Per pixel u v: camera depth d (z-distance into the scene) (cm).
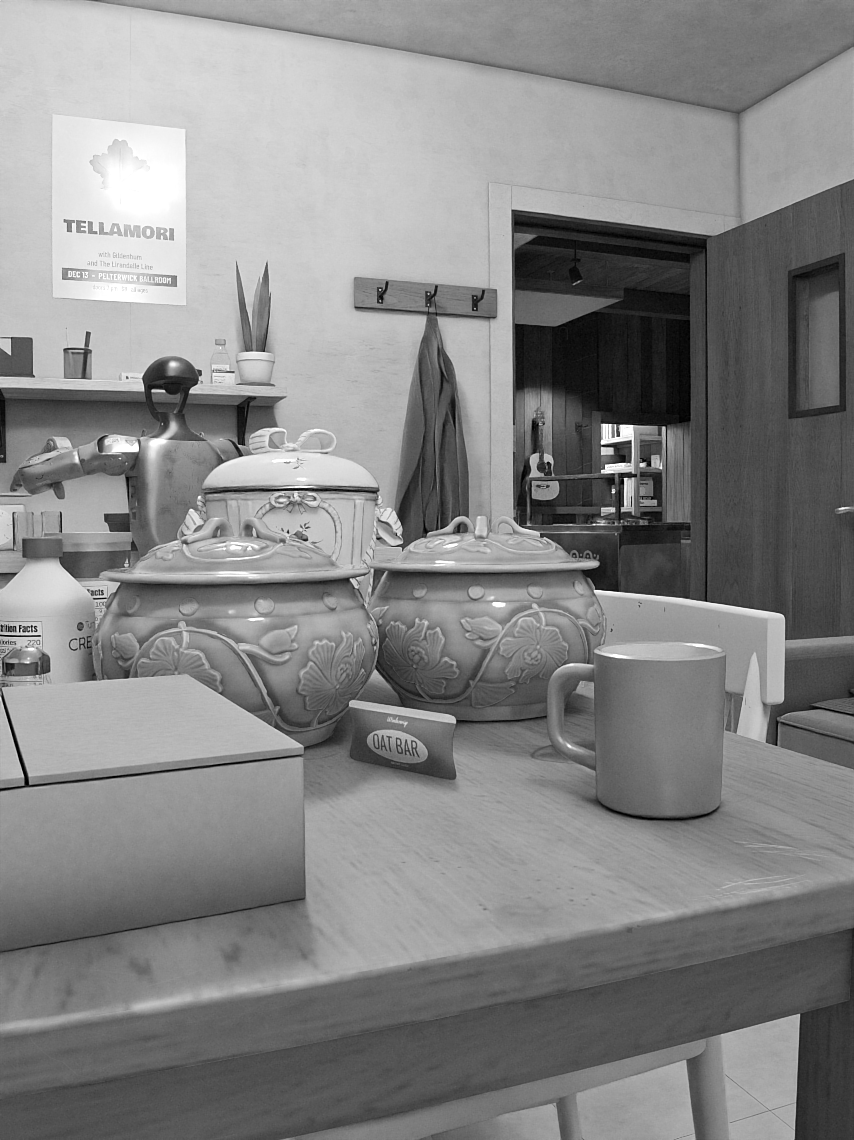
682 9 293.3
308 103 310.0
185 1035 34.5
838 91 322.0
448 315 330.4
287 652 68.8
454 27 305.3
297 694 69.9
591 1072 81.2
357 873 47.4
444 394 319.3
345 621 73.2
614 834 53.0
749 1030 169.4
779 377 333.0
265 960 37.7
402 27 305.1
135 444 214.7
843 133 320.8
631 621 111.3
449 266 329.8
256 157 304.7
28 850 38.5
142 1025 33.9
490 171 334.0
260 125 304.7
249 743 44.3
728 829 53.5
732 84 345.4
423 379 319.3
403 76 321.3
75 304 287.0
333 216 314.5
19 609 76.9
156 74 292.5
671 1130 141.0
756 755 70.5
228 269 303.0
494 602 80.5
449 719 64.6
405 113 322.1
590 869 47.6
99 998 34.5
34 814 38.5
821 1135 55.7
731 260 353.9
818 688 246.0
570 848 50.8
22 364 265.3
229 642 67.5
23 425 283.1
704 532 382.5
